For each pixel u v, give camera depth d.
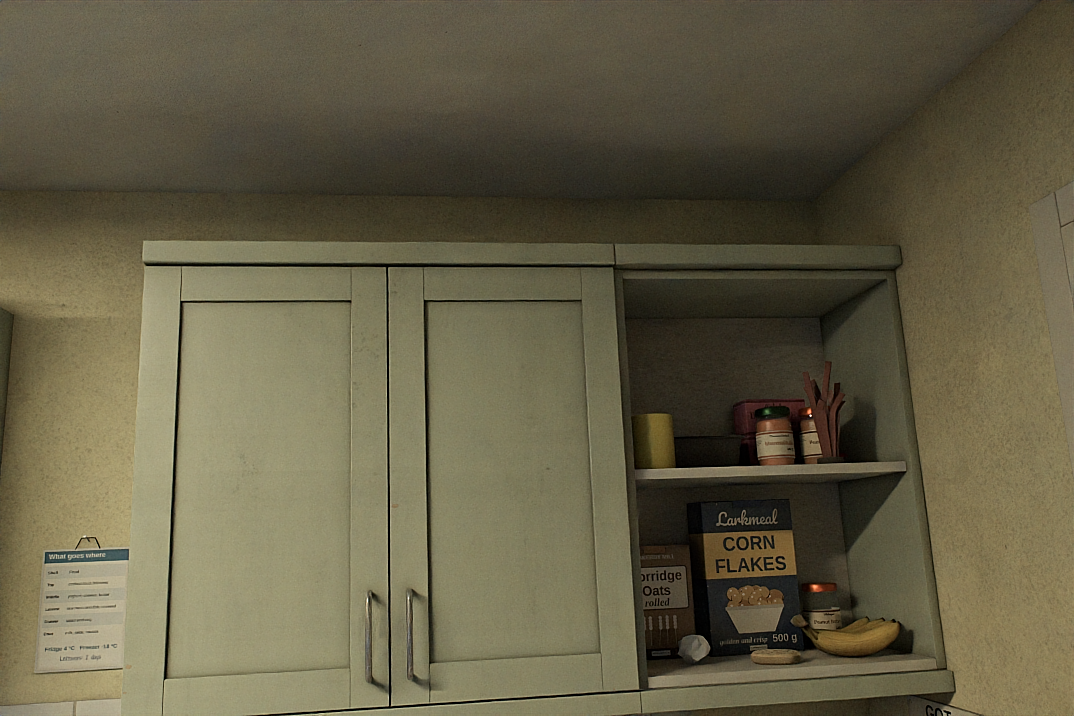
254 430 1.438
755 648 1.675
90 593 1.632
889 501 1.665
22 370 1.704
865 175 1.777
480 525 1.455
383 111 1.519
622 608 1.450
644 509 1.800
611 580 1.458
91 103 1.452
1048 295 1.249
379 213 1.868
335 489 1.436
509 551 1.453
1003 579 1.375
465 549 1.444
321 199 1.857
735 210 1.983
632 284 1.630
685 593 1.683
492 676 1.401
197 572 1.381
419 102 1.493
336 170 1.745
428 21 1.265
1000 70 1.368
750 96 1.520
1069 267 1.208
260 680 1.353
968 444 1.458
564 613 1.444
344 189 1.838
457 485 1.464
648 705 1.423
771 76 1.457
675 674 1.467
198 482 1.409
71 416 1.698
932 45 1.384
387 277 1.533
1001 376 1.374
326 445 1.449
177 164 1.689
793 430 1.791
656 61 1.396
